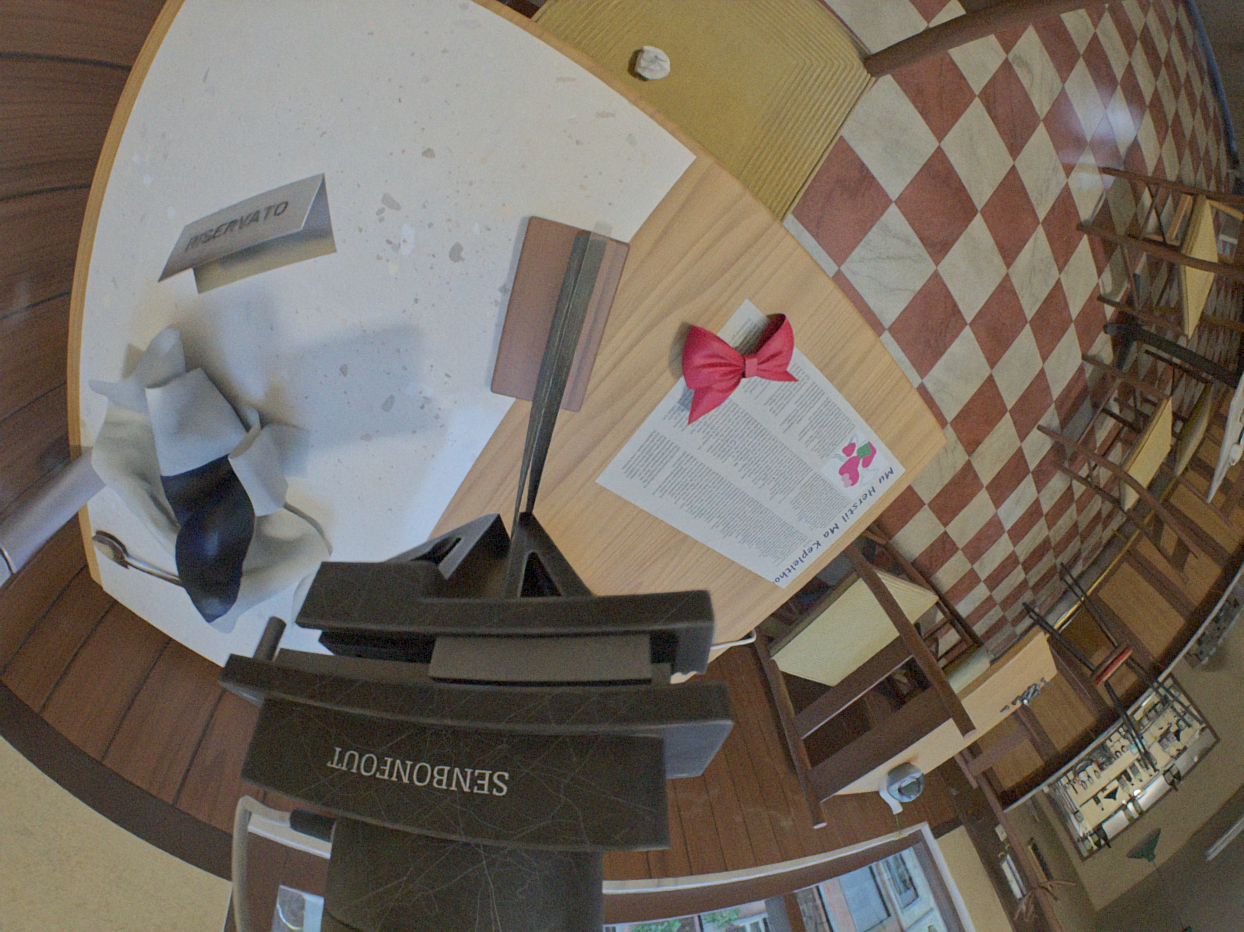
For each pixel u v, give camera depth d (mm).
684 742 66
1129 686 1452
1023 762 1866
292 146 173
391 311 235
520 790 53
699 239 238
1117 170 706
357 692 62
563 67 178
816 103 406
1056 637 1959
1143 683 1365
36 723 156
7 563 117
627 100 193
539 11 328
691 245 240
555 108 190
